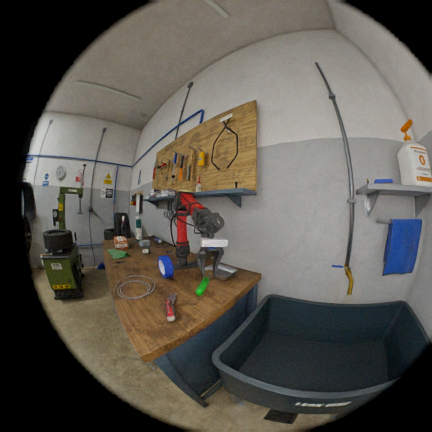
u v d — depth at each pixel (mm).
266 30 563
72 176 1002
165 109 1601
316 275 570
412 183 246
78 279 638
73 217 1080
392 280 344
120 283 383
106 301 822
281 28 504
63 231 636
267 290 698
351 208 480
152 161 1590
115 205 2020
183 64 991
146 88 1201
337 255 525
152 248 981
